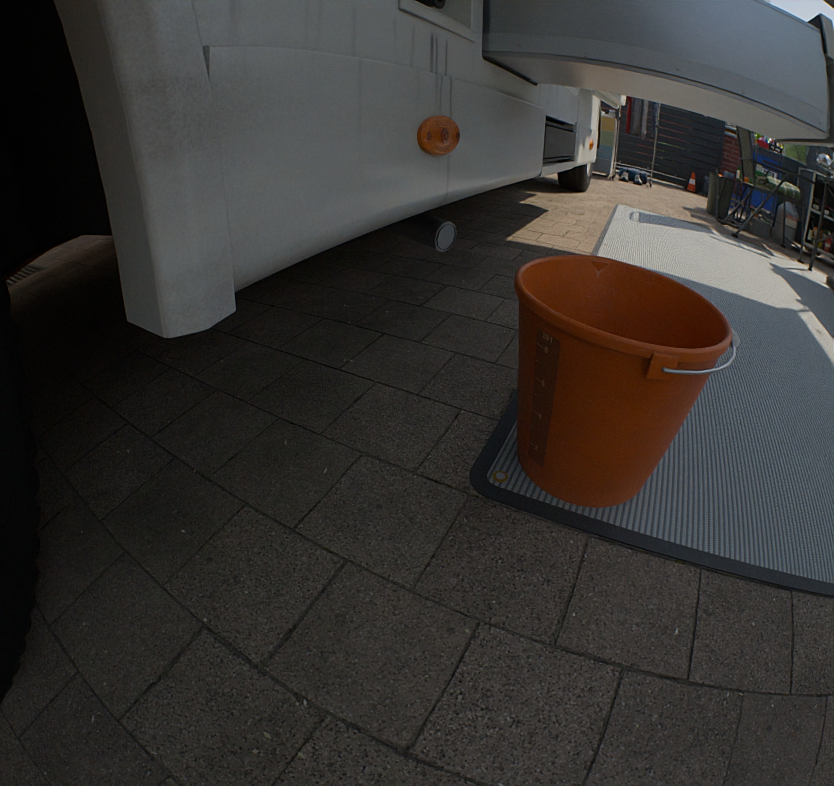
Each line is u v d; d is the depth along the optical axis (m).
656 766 0.245
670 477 0.570
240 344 0.877
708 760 0.232
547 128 0.965
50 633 0.309
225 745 0.270
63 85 0.170
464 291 1.129
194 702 0.301
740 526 0.480
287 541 0.484
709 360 0.372
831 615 0.322
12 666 0.222
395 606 0.421
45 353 0.856
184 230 0.223
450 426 0.673
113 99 0.157
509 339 0.913
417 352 0.857
